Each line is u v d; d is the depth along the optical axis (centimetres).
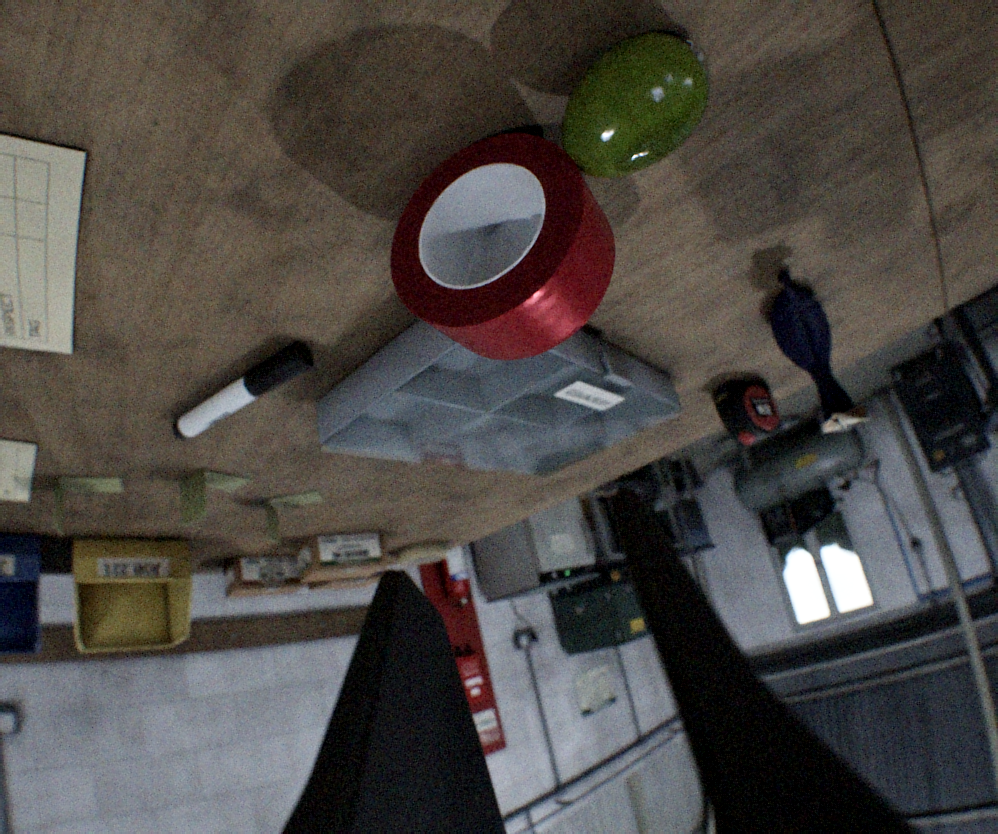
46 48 12.5
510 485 74.4
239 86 16.4
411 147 21.1
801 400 401.7
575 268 18.8
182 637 64.5
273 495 56.8
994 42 18.8
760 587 512.5
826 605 465.1
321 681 251.9
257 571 80.5
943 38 18.7
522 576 319.8
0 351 24.3
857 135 24.7
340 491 60.5
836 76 20.8
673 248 31.9
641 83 16.4
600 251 19.9
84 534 55.4
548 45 17.9
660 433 68.4
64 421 32.6
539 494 83.5
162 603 76.8
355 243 25.6
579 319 20.9
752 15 17.5
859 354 59.0
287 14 14.6
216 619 231.1
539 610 375.4
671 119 17.0
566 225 18.3
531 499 85.4
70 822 149.1
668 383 49.1
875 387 428.7
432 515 80.6
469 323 19.3
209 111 16.9
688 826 387.8
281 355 31.5
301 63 16.3
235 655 229.4
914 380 364.2
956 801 267.1
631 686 403.9
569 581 318.9
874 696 365.6
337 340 33.0
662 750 394.4
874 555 434.6
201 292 25.6
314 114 18.4
